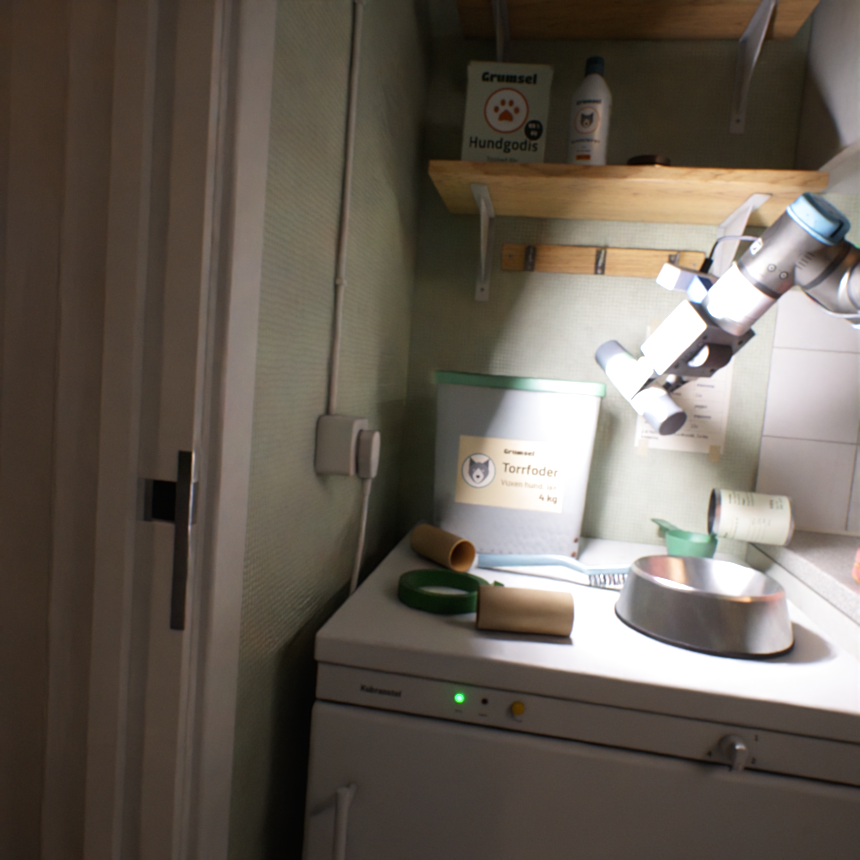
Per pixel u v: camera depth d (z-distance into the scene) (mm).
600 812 627
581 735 628
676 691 608
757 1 1002
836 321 1115
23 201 591
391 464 1189
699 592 699
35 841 635
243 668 628
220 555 528
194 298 486
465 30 1153
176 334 490
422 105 1166
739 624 686
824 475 1135
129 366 486
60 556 532
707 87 1130
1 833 641
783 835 601
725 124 1130
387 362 1087
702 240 1149
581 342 1193
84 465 523
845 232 689
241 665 622
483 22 1123
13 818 637
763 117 1120
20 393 604
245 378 543
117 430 491
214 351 507
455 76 1197
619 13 1064
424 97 1176
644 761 619
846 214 1109
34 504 610
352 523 965
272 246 604
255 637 649
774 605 702
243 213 513
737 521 982
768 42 1110
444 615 738
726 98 1127
